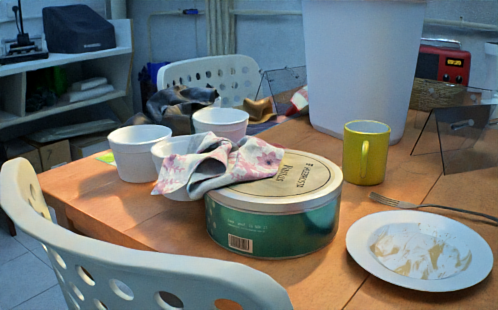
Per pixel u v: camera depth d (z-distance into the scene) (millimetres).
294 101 1128
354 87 878
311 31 948
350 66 871
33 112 2042
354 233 549
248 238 520
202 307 358
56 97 2162
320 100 985
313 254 535
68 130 2318
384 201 665
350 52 860
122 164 736
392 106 869
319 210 518
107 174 789
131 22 2275
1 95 2064
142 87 2584
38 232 364
